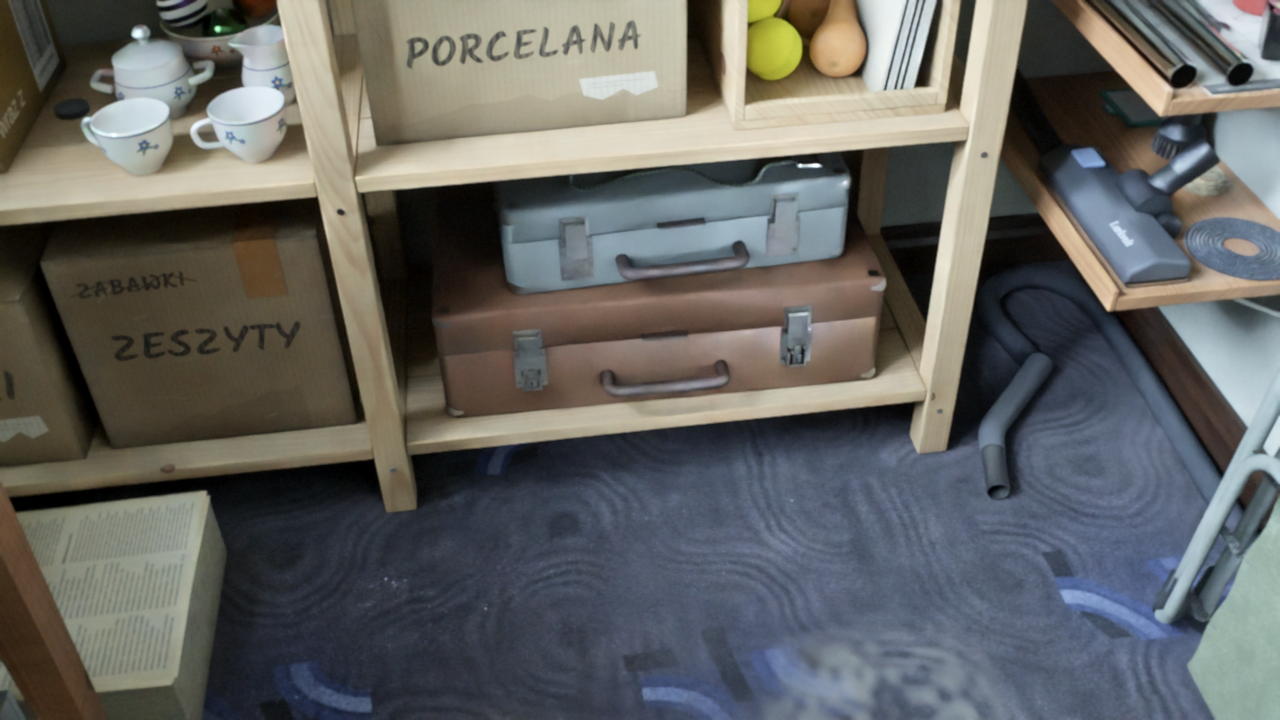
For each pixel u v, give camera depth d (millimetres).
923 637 1521
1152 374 1836
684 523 1676
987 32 1364
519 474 1754
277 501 1723
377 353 1528
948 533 1651
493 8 1346
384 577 1613
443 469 1765
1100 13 1405
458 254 1663
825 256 1628
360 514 1701
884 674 1481
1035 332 1975
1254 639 1323
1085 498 1695
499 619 1557
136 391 1579
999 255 2100
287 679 1493
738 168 1577
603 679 1484
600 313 1581
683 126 1448
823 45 1467
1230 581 1455
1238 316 1662
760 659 1502
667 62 1416
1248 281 1446
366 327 1502
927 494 1707
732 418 1678
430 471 1762
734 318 1611
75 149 1440
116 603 1445
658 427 1670
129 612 1434
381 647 1527
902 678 1476
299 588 1602
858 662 1495
